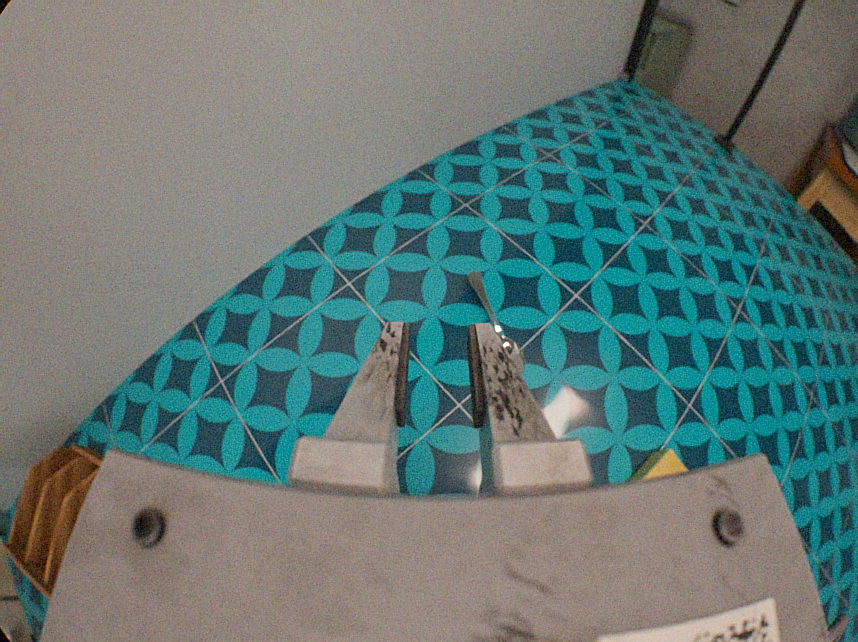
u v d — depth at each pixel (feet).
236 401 1.271
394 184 1.792
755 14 1.960
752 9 1.944
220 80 0.833
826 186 1.792
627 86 2.480
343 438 0.234
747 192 1.880
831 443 1.058
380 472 0.206
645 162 1.933
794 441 1.100
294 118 1.144
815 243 1.694
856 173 1.417
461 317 1.430
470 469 1.164
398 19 1.071
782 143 2.746
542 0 1.375
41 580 0.500
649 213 1.714
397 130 1.549
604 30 1.880
